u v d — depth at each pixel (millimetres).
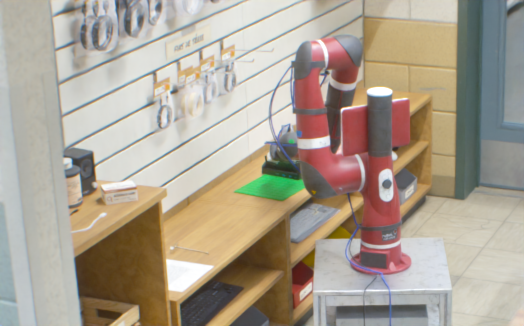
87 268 3825
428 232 5756
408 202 5853
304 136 4195
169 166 4388
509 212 5982
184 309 4263
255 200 4637
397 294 4242
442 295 4245
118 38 3962
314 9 5354
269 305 4692
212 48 4558
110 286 3821
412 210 5955
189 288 3933
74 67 3758
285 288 4639
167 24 4234
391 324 4373
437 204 6081
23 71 2410
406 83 6006
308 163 4219
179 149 4438
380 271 4345
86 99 3844
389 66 6002
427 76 5955
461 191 6114
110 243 3759
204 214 4511
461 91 5918
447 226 5822
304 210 5100
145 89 4163
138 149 4177
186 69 4347
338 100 4326
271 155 4555
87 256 3808
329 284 4273
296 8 5183
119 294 3821
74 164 3524
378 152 4234
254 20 4841
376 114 4182
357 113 4195
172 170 4412
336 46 4176
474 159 6199
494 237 5699
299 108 4180
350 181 4274
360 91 5962
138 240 3720
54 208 2577
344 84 4289
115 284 3811
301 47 4147
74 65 3756
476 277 5299
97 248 3783
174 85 4340
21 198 2462
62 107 3730
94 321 3848
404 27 5900
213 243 4264
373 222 4319
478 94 6103
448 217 5925
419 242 4607
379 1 5892
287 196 4661
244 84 4841
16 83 2395
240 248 4223
